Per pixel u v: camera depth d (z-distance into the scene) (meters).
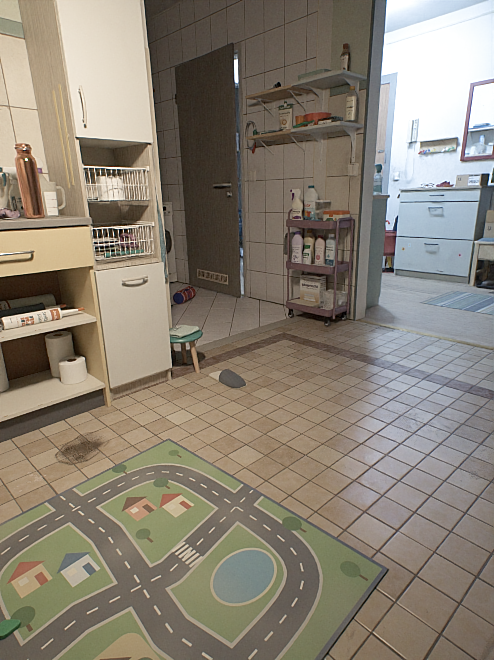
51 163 1.908
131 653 0.929
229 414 1.897
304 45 3.031
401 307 3.553
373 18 2.657
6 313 1.785
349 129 2.848
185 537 1.224
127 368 2.046
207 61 3.642
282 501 1.361
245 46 3.402
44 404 1.786
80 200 1.789
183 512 1.318
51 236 1.655
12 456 1.637
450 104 4.391
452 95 4.362
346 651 0.927
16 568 1.145
